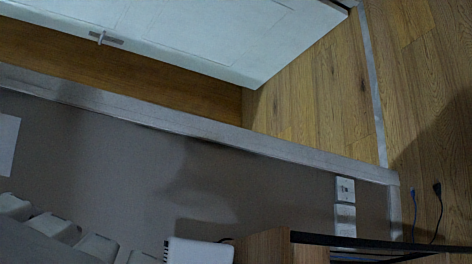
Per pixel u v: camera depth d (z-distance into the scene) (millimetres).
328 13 1984
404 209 1431
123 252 918
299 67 2311
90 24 2101
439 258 1010
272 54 2332
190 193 1062
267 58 2370
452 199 1247
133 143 1031
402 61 1610
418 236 1337
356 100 1823
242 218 1112
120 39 2233
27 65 2168
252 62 2413
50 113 944
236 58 2382
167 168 1055
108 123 1015
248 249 821
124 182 983
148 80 2549
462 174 1234
